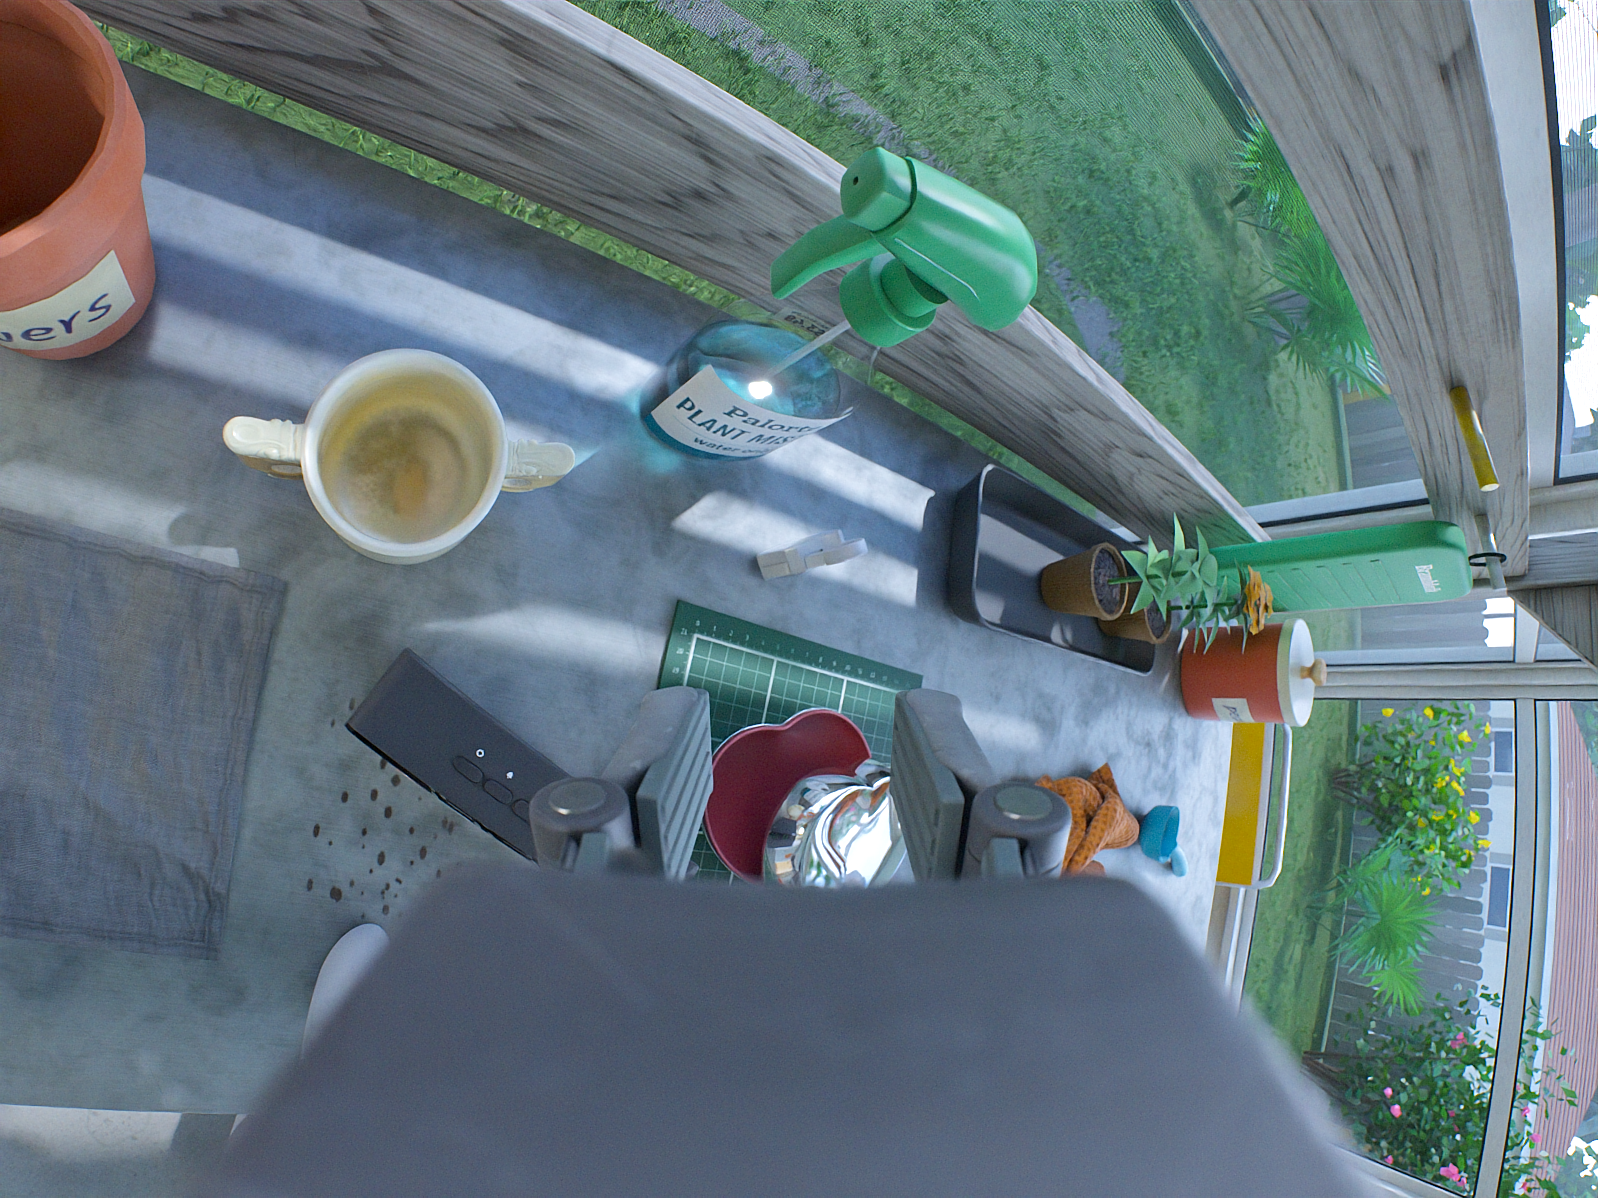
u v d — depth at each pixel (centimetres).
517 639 28.8
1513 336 23.1
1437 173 17.5
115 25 18.3
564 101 23.4
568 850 8.0
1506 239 18.8
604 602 31.4
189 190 20.8
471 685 27.5
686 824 11.1
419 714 20.9
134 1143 66.3
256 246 22.5
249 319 22.5
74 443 18.5
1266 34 15.4
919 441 44.2
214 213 21.4
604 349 32.0
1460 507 39.0
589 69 21.7
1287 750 141.5
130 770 19.1
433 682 21.3
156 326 20.3
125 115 12.9
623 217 30.8
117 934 18.0
